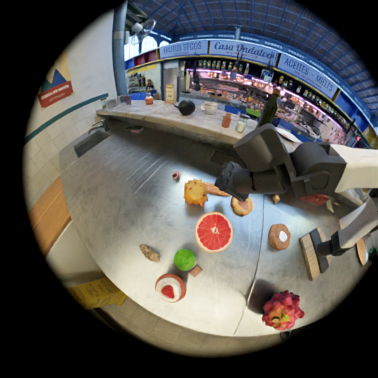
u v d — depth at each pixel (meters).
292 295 0.089
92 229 0.172
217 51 2.069
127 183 0.335
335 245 0.121
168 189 0.355
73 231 0.198
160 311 0.083
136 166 0.405
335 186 0.073
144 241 0.215
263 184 0.150
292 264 0.191
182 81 4.895
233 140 0.367
